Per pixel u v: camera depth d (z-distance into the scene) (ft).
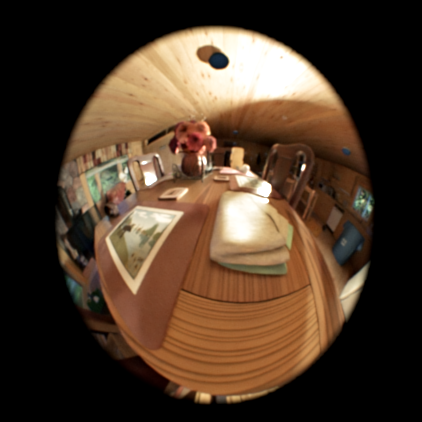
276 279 0.206
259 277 0.231
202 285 0.226
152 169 1.935
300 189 0.709
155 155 1.951
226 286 0.223
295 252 0.268
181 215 0.502
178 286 0.200
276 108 1.955
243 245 0.247
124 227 0.375
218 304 0.176
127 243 0.281
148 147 6.242
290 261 0.243
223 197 0.578
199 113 4.503
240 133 9.701
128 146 3.965
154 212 0.534
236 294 0.198
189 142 0.796
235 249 0.245
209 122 6.606
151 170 1.900
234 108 3.654
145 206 0.621
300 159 7.245
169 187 1.084
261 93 1.369
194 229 0.409
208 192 0.842
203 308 0.165
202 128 0.819
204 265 0.285
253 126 6.200
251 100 2.264
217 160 3.705
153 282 0.187
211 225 0.460
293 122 2.144
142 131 3.817
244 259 0.242
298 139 3.790
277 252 0.230
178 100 2.254
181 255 0.293
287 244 0.312
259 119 4.316
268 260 0.219
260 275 0.236
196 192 0.851
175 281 0.211
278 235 0.255
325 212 3.190
